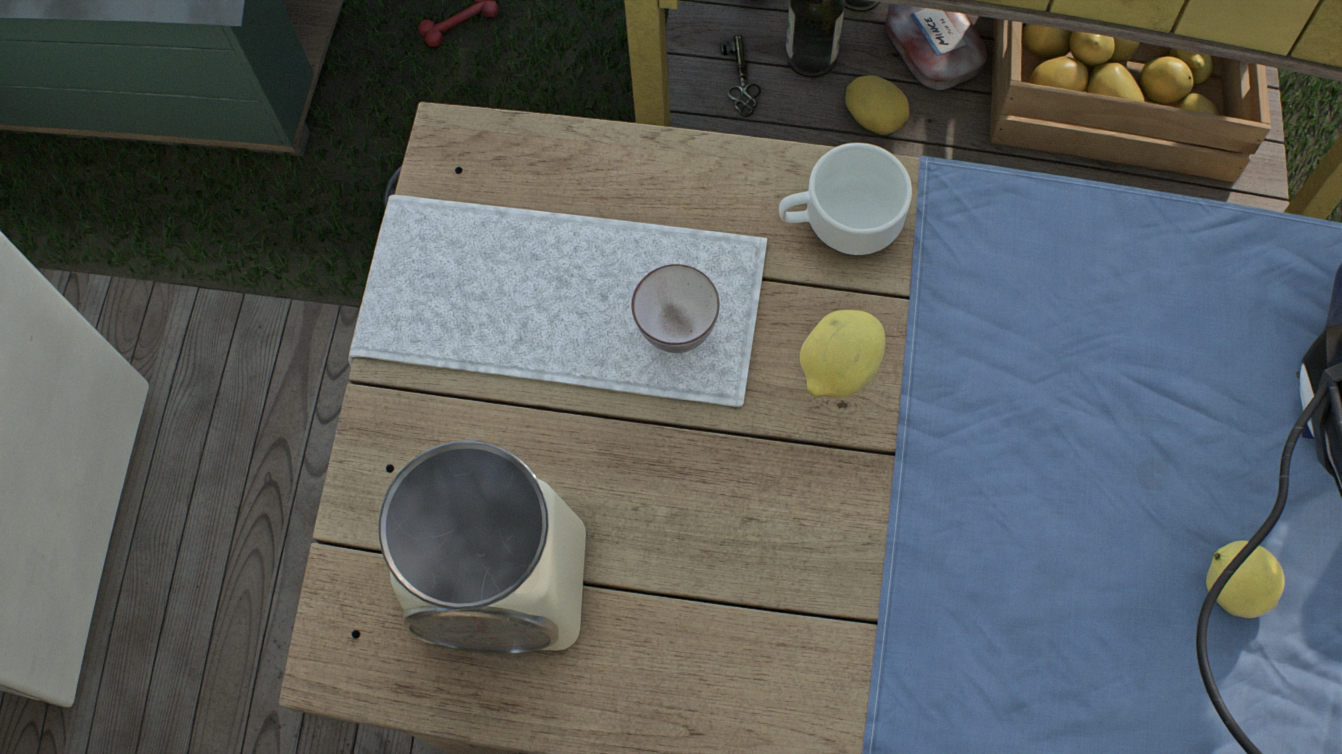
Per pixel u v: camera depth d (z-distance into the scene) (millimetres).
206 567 2048
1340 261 1279
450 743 1563
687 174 1324
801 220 1279
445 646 1162
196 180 2304
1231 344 1248
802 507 1202
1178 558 1174
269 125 2187
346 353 2174
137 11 1850
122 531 2070
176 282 2232
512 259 1291
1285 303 1263
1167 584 1166
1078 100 1757
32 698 1913
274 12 2072
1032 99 1775
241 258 2245
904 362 1248
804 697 1140
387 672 1154
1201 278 1274
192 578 2042
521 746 1130
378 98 2333
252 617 2018
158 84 2097
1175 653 1142
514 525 1007
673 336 1244
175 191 2297
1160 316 1260
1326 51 1390
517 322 1267
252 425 2133
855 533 1192
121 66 2054
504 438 1230
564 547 1088
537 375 1248
